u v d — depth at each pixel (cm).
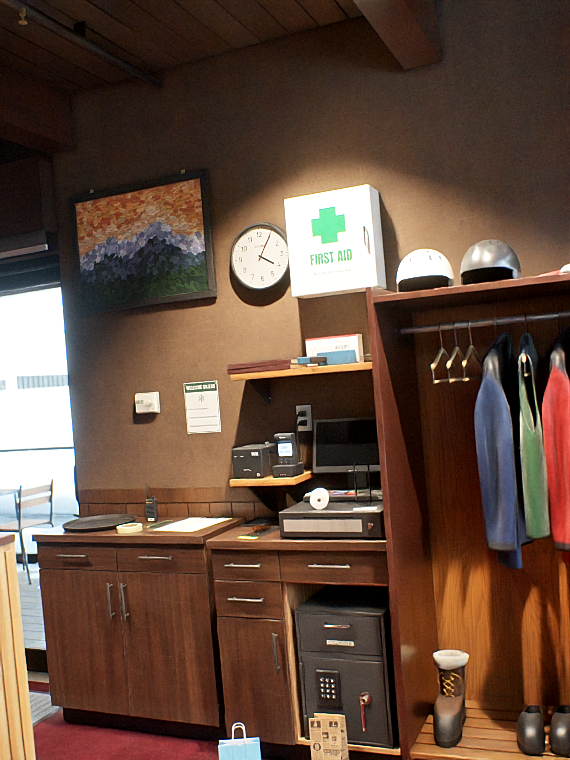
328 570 291.1
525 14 303.1
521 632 309.4
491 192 310.6
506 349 278.4
